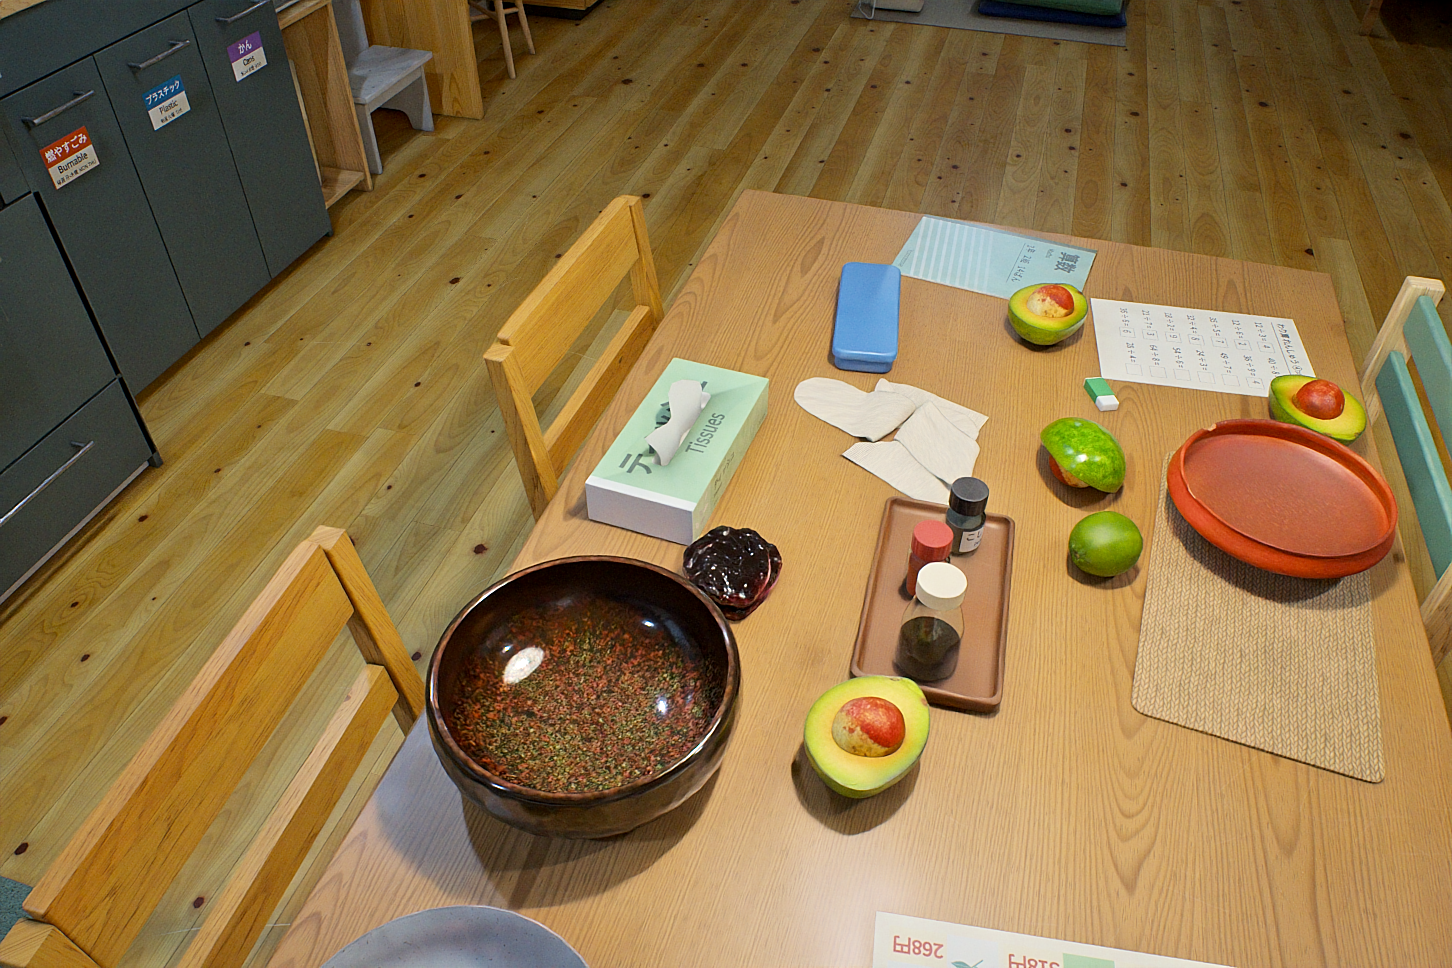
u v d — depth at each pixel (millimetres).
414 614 1889
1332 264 2844
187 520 2065
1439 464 1126
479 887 774
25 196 1756
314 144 2938
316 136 3039
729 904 766
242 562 1982
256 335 2549
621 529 1056
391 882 776
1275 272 1443
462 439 2258
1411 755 863
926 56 3981
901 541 1038
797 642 950
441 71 3435
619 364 1444
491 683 875
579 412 1345
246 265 2580
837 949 741
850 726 808
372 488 2139
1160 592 994
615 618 923
